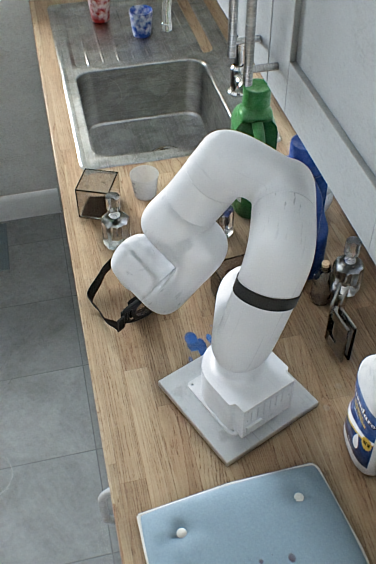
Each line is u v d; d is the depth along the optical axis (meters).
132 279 0.978
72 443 2.190
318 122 0.761
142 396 1.221
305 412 1.188
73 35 2.170
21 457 2.156
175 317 1.349
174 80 2.084
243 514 1.028
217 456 1.138
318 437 1.162
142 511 1.073
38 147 2.743
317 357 1.279
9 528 1.997
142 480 1.109
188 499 1.059
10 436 2.209
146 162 1.700
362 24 0.637
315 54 0.757
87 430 2.222
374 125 0.647
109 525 2.002
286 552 0.987
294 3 0.771
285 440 1.158
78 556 1.940
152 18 2.248
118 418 1.190
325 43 0.726
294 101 0.824
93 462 2.143
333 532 1.011
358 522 1.058
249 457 1.137
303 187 0.851
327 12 0.708
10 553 1.947
